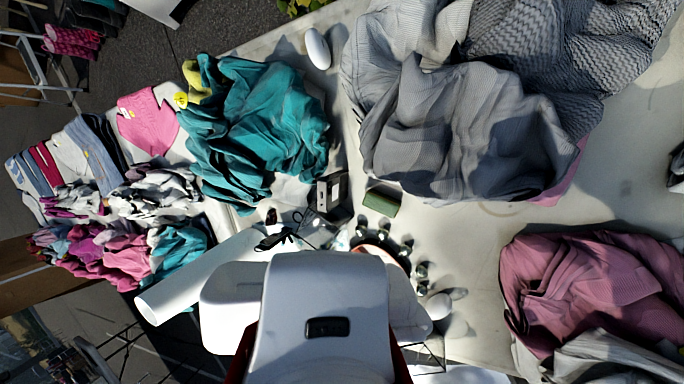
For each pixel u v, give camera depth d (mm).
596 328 262
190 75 384
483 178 195
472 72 170
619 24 188
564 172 170
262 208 532
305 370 89
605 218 278
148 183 568
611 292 253
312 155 381
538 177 191
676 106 223
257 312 148
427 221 376
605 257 256
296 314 93
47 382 32075
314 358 93
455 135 210
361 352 98
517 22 165
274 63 335
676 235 256
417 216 380
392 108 242
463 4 205
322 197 331
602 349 249
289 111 328
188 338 2835
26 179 1331
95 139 654
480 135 194
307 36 305
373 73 265
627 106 238
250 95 329
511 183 196
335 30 332
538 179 188
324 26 336
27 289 2013
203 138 348
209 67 323
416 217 382
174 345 3200
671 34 209
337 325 94
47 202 828
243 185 398
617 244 265
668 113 227
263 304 91
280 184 461
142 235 783
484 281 372
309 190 427
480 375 546
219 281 169
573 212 290
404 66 185
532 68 193
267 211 529
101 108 1790
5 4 1887
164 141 594
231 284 172
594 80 205
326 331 93
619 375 240
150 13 1058
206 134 352
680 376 202
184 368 3410
